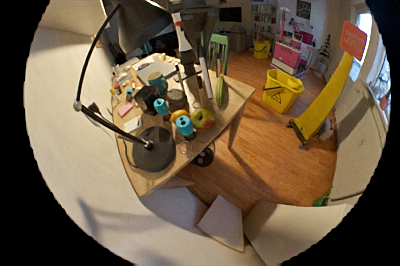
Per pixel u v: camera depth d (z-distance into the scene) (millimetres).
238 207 491
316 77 1703
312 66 1939
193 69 559
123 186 146
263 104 1314
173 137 300
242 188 623
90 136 153
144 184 182
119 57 1687
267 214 255
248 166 771
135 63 943
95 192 51
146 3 117
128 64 1002
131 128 323
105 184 94
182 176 753
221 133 1078
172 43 2898
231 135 718
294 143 819
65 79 100
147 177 200
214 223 225
